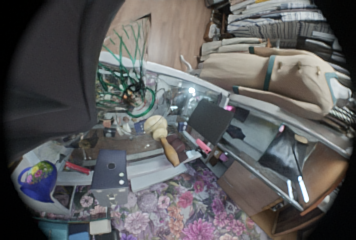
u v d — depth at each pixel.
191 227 0.484
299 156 0.187
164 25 0.719
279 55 0.248
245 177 0.672
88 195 0.488
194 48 1.051
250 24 0.413
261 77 0.324
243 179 0.688
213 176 1.135
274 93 0.291
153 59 0.873
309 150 0.208
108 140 0.975
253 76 0.360
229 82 0.496
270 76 0.271
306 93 0.134
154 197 0.754
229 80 0.487
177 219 0.558
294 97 0.192
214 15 0.838
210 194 0.855
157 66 0.191
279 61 0.220
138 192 0.763
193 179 1.069
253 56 0.356
